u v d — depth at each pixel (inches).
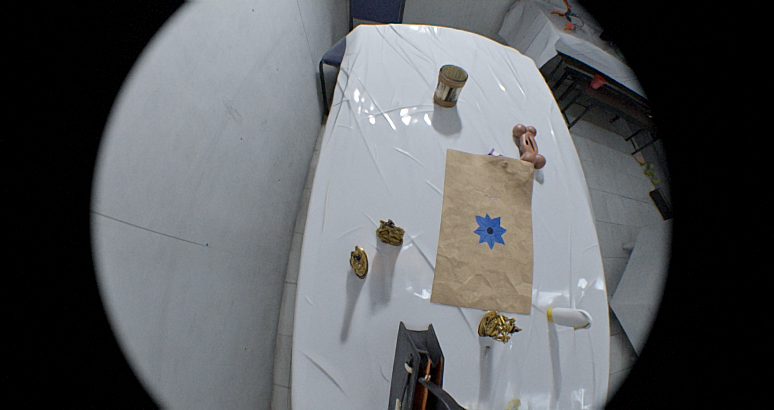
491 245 16.72
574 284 15.57
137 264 11.84
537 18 38.80
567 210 17.93
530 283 15.60
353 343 14.26
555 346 13.89
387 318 14.90
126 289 10.63
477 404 12.65
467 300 15.30
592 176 54.21
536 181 18.97
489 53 26.46
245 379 26.76
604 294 14.40
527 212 17.76
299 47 34.63
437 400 8.75
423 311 15.09
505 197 18.19
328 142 20.02
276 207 37.37
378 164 19.02
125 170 10.32
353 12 40.05
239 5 16.91
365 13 39.47
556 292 15.42
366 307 15.13
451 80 18.01
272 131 32.26
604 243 46.74
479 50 26.55
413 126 20.61
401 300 15.34
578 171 19.21
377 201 17.87
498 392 12.85
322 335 14.34
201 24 13.30
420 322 14.83
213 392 19.23
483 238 16.89
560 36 33.62
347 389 13.07
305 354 13.73
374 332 14.55
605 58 33.79
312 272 15.93
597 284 14.96
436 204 17.89
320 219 17.43
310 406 12.25
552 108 22.63
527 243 16.77
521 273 15.93
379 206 17.73
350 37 27.84
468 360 13.85
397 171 18.84
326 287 15.53
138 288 11.78
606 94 45.20
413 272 16.04
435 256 16.46
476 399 12.79
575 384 12.57
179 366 14.99
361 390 13.10
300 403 12.23
